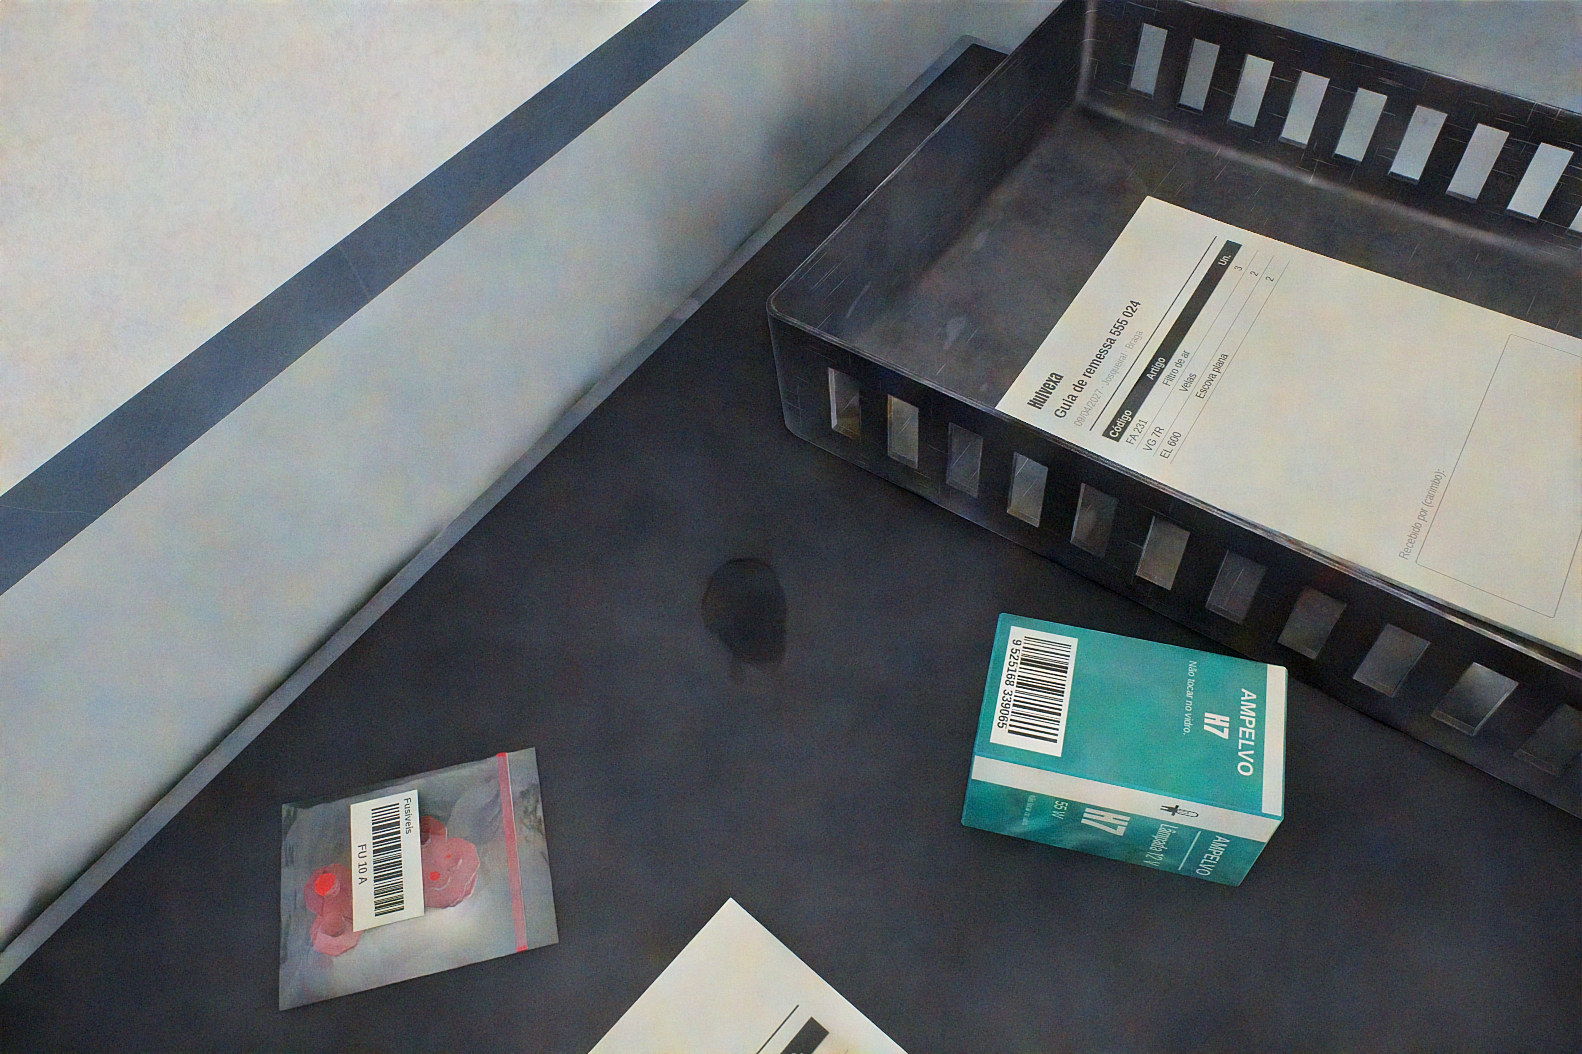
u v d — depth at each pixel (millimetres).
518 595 434
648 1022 344
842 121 588
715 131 503
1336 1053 332
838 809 380
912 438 465
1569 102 855
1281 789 327
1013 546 438
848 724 398
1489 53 863
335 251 365
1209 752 334
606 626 424
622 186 467
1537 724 347
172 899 372
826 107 569
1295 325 489
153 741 390
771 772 389
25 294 292
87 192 294
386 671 417
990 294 511
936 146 482
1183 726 339
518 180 417
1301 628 408
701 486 460
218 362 347
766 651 416
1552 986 340
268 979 356
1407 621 348
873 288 487
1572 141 475
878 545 440
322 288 367
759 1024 342
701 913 362
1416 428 453
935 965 350
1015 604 423
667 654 417
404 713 407
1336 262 510
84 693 359
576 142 434
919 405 409
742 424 478
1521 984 340
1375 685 378
